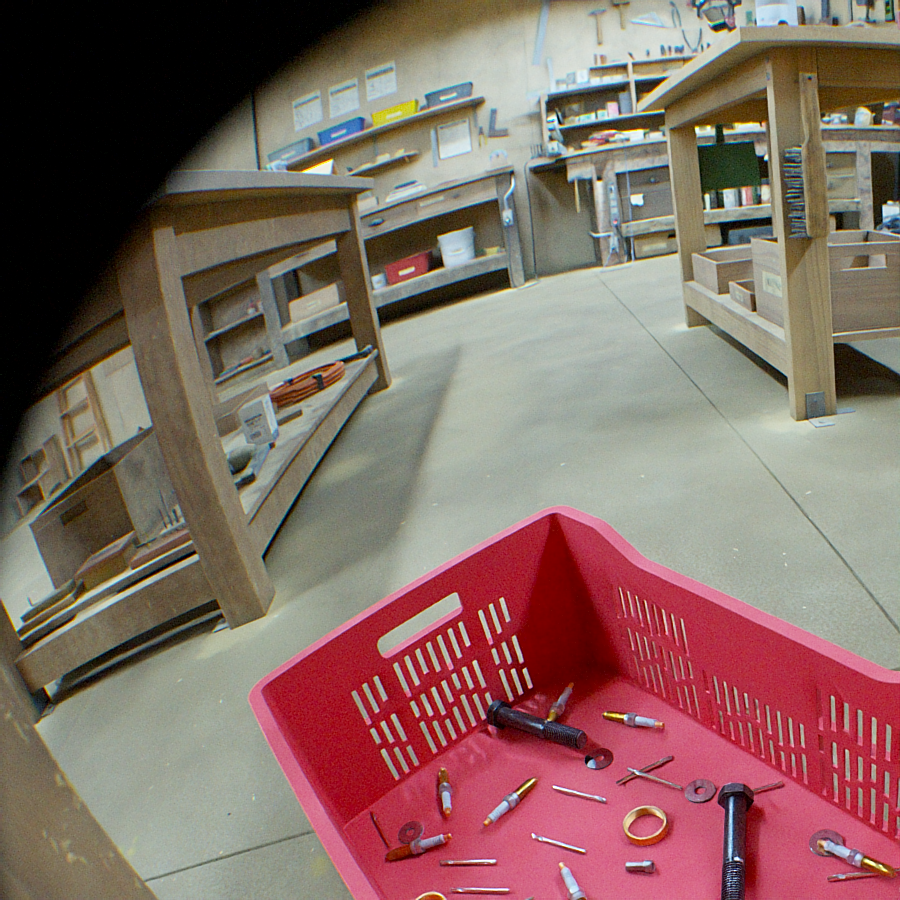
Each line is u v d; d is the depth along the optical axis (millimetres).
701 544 1129
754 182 2059
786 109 1055
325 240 1684
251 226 1023
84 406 3246
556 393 1846
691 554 1109
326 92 2786
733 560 1087
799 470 1312
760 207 4084
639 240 4074
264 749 844
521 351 2350
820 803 720
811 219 1157
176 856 703
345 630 644
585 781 757
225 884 673
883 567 1050
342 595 1130
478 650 782
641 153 3618
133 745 874
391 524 1323
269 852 711
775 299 1497
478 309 3471
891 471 1293
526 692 859
